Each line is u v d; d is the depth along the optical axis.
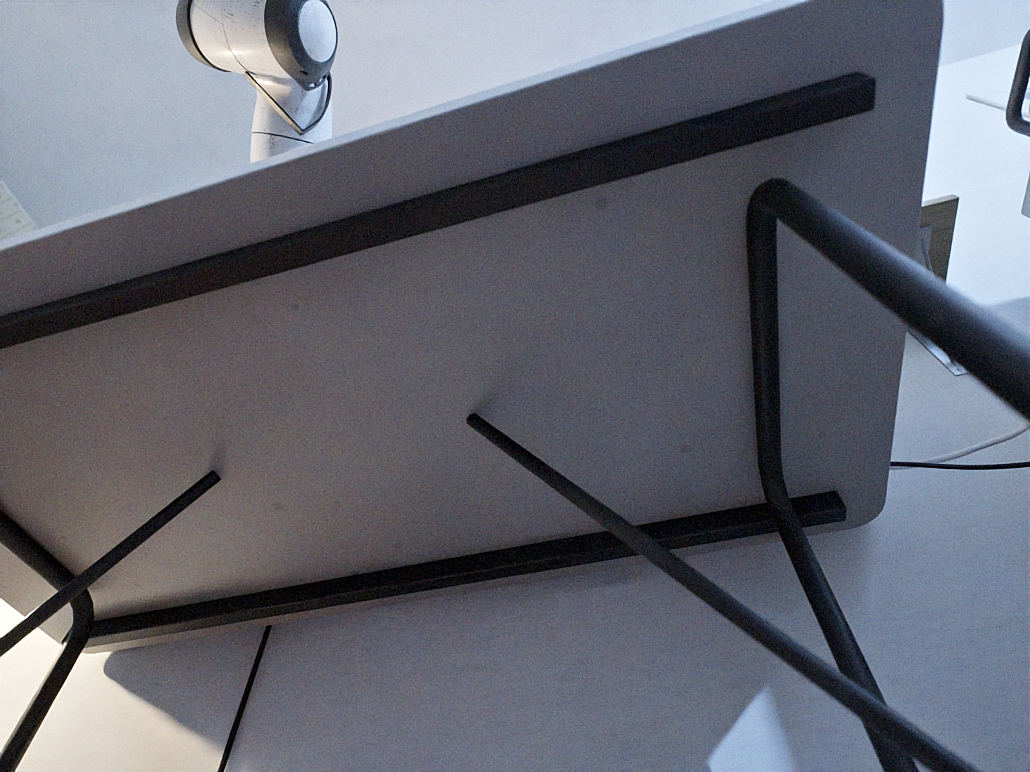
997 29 2.005
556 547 0.758
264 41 0.719
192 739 0.789
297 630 0.885
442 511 0.742
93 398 0.643
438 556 0.793
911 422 0.879
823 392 0.630
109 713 0.859
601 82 0.459
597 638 0.745
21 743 0.707
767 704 0.634
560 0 1.968
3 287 0.566
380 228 0.498
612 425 0.659
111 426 0.666
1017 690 0.584
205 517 0.752
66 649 0.791
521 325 0.586
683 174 0.499
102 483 0.719
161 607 0.866
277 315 0.581
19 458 0.696
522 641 0.770
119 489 0.724
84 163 2.289
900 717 0.320
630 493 0.720
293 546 0.784
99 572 0.616
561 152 0.490
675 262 0.545
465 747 0.684
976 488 0.766
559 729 0.672
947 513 0.750
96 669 0.933
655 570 0.800
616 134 0.481
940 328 0.258
